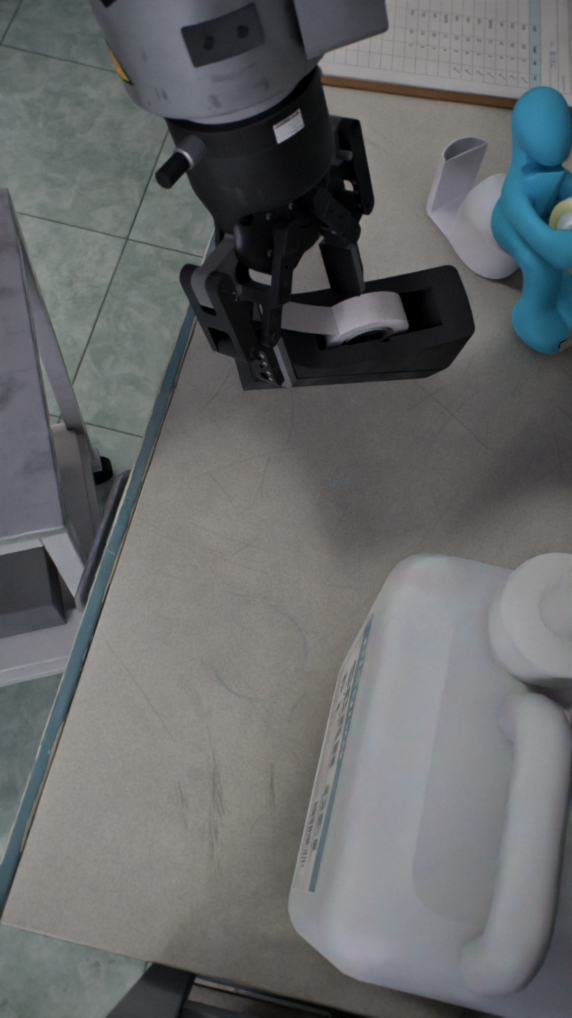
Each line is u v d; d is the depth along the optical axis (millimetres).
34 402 848
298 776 600
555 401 718
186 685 616
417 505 676
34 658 1251
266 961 559
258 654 627
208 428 687
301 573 651
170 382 698
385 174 787
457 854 358
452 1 863
